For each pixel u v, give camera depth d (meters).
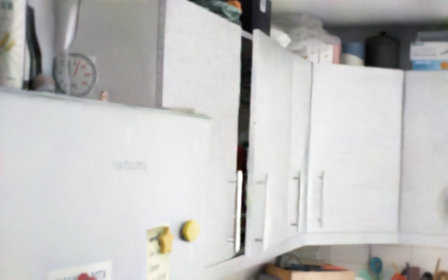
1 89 0.779
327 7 3.443
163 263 1.152
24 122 0.815
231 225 2.455
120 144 1.016
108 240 0.994
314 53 3.394
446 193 3.487
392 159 3.537
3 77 0.927
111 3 1.996
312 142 3.361
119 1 1.989
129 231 1.048
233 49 2.419
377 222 3.507
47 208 0.861
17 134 0.805
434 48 3.543
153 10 1.957
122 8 1.985
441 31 3.554
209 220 2.275
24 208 0.820
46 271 0.863
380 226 3.514
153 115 1.109
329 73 3.394
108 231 0.994
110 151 0.992
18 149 0.807
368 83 3.479
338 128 3.416
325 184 3.391
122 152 1.022
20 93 0.812
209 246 2.282
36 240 0.843
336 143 3.412
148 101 1.957
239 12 2.556
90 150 0.945
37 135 0.838
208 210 2.265
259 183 2.538
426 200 3.515
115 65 1.989
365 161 3.476
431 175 3.510
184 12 2.055
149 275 1.109
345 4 3.359
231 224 2.455
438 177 3.500
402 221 3.549
